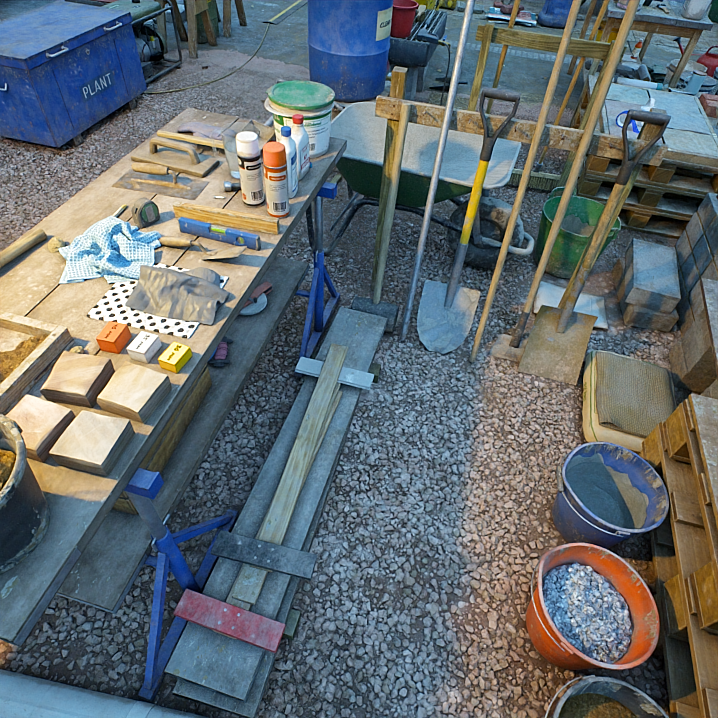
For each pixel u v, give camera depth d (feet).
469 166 8.356
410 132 8.679
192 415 5.377
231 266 4.510
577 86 15.461
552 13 19.168
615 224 8.590
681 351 7.423
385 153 6.656
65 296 4.120
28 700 4.121
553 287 8.678
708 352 6.770
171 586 5.134
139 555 4.418
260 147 6.019
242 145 4.688
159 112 12.506
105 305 4.058
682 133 9.465
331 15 8.856
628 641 4.501
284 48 16.153
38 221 9.134
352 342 6.999
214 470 6.041
